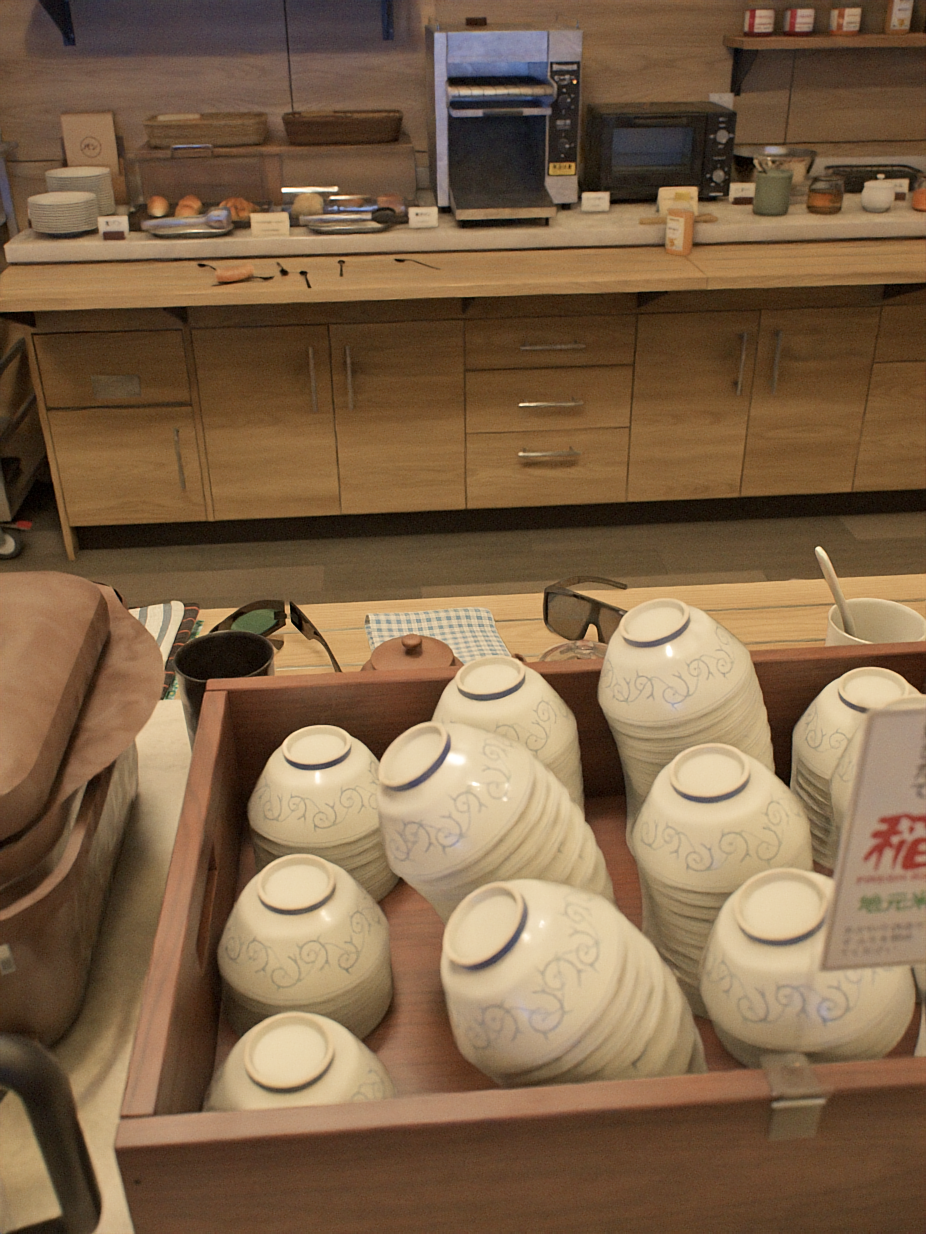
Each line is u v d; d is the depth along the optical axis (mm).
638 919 863
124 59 3176
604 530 3341
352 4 3158
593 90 3314
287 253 2833
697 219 2914
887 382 3156
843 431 3215
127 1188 570
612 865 914
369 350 2992
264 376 3002
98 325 2904
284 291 2577
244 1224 592
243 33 3169
